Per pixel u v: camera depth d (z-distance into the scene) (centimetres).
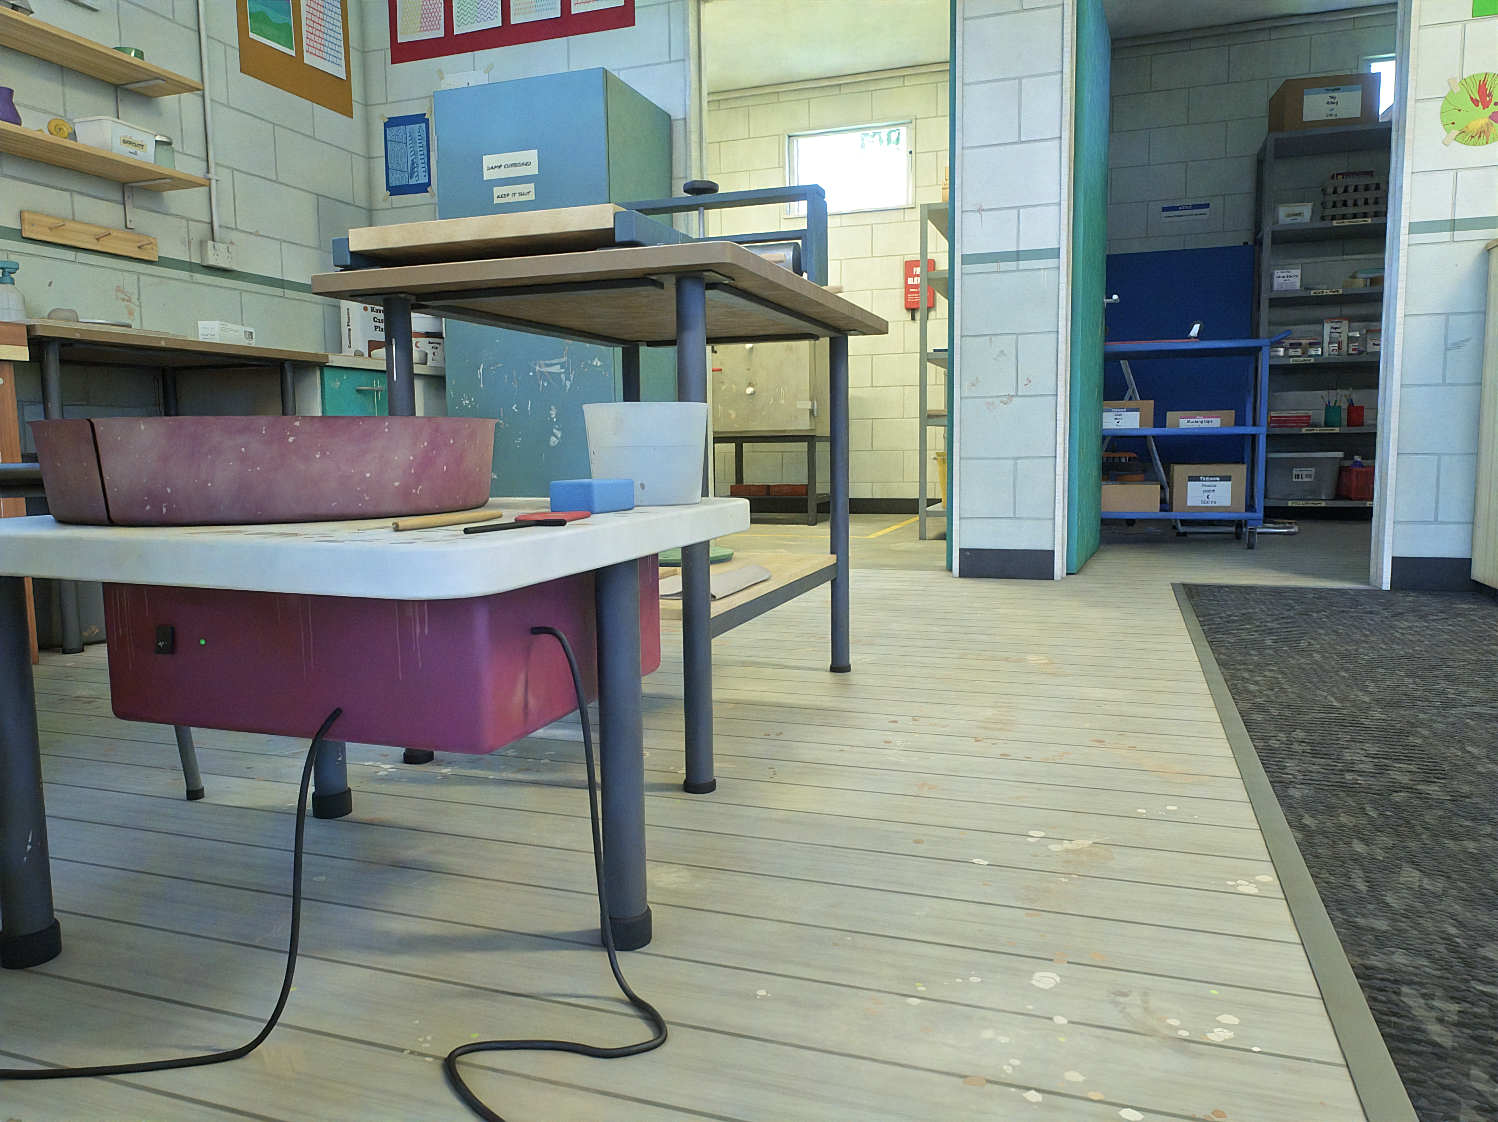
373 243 142.9
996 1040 81.7
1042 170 335.3
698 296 133.9
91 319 282.9
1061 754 155.4
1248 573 356.4
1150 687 196.2
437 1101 75.1
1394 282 309.4
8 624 93.0
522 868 116.3
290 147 378.6
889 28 576.9
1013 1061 78.9
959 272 346.2
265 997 89.7
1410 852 117.2
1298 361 546.5
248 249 361.4
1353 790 137.9
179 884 113.4
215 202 345.2
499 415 350.0
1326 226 536.1
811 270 200.3
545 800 138.5
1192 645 235.0
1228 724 169.3
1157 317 579.3
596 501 95.8
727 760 154.8
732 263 125.8
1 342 221.9
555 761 155.5
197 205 341.1
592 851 120.9
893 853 119.0
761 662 223.5
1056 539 344.8
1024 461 346.4
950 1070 77.9
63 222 289.7
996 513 351.1
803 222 670.7
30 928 95.7
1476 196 297.9
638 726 96.2
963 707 183.5
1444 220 301.0
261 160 366.0
